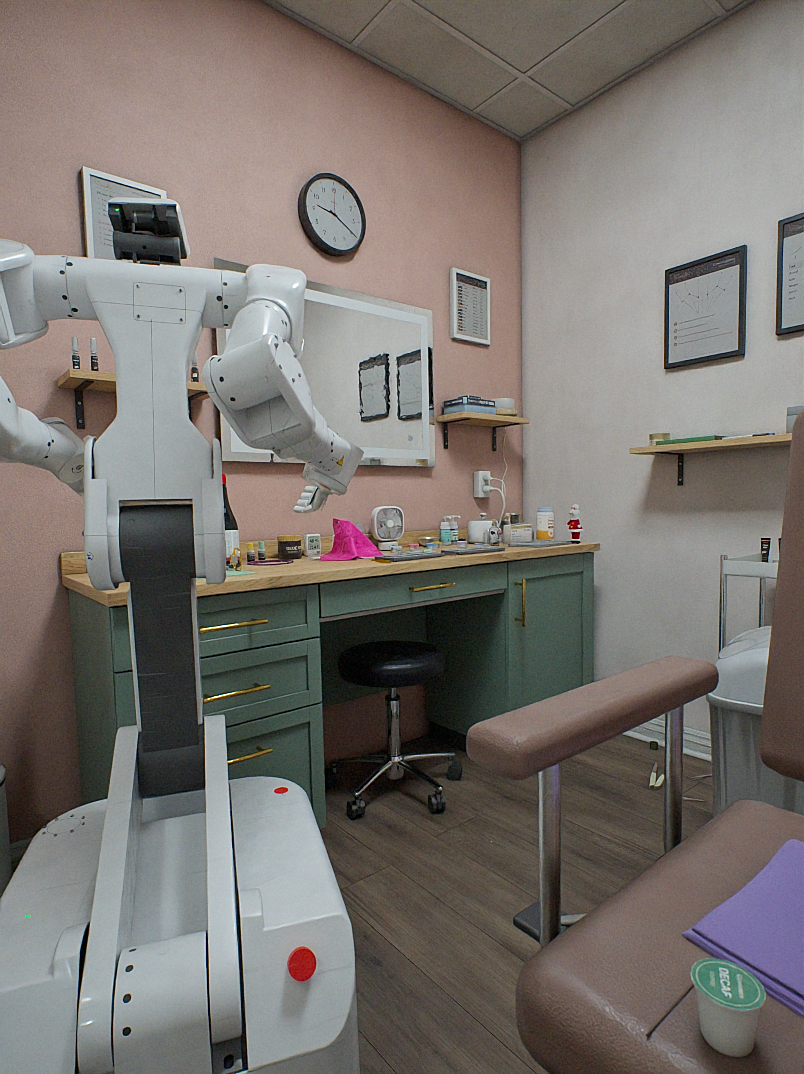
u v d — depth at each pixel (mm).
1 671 1589
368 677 1872
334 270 2170
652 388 2349
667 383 2302
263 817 1164
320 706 1651
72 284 1012
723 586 1816
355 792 1867
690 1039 466
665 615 2368
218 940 835
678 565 2315
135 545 1003
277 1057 800
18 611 1607
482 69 2289
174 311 1056
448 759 2141
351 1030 848
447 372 2536
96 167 1676
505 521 2633
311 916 881
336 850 1715
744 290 2057
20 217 1570
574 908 1450
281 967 842
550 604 2285
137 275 1042
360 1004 1186
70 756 1702
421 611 2450
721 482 2173
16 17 1546
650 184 2303
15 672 1609
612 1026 485
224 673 1482
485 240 2642
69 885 966
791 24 1917
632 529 2453
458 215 2535
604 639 2586
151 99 1758
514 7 2004
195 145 1842
